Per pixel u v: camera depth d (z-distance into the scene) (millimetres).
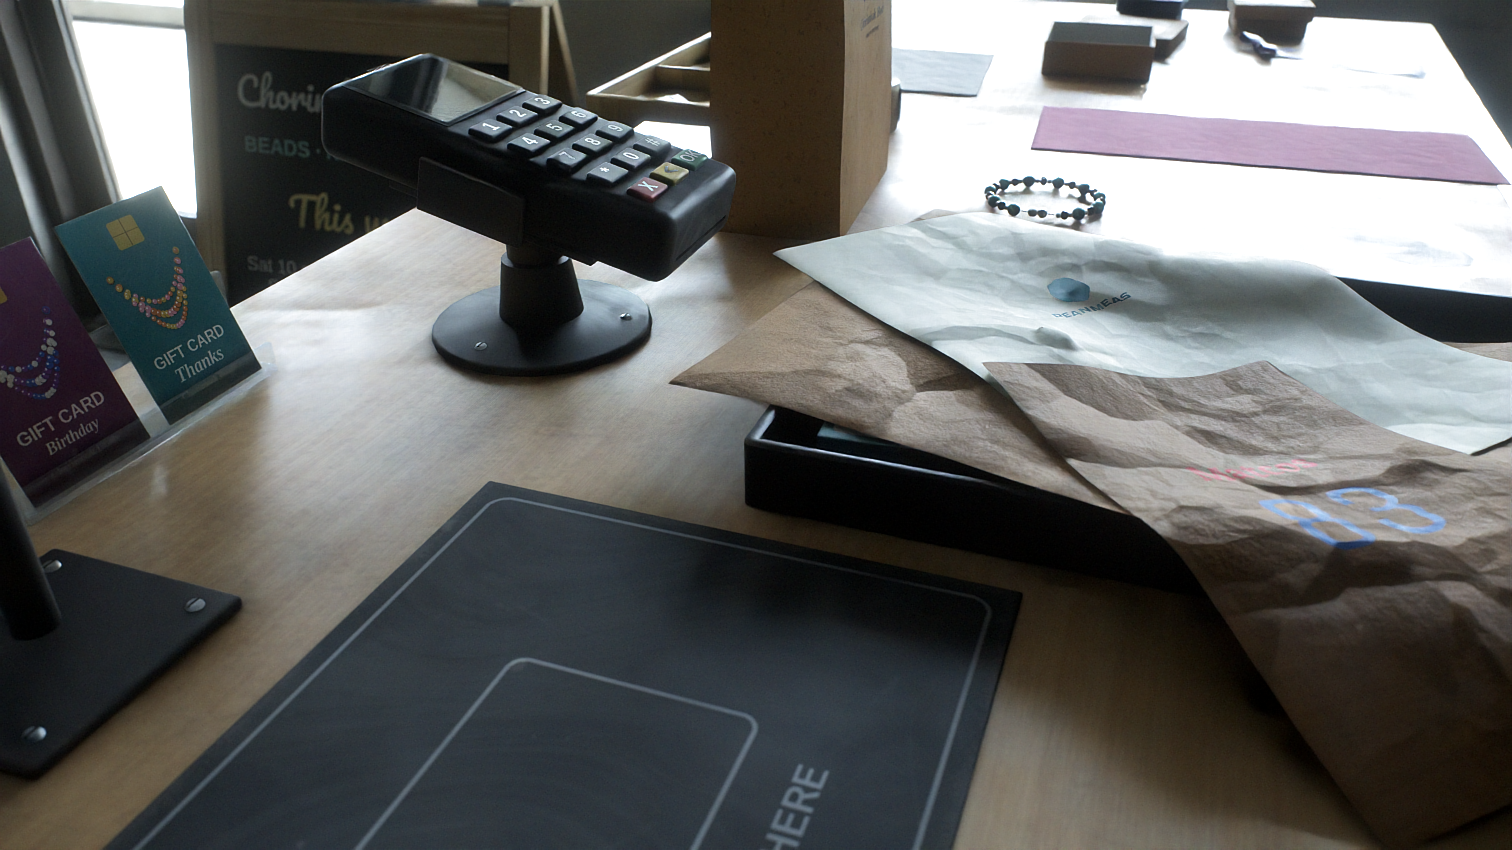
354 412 485
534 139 488
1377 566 342
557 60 1569
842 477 402
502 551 397
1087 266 553
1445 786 299
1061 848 291
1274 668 321
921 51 1063
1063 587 383
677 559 393
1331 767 304
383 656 351
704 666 347
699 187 494
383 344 541
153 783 311
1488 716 308
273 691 338
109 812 302
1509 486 382
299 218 1677
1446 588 335
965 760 314
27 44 2479
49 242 2658
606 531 407
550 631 361
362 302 583
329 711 331
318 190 1656
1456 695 313
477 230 490
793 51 610
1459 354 487
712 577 384
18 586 334
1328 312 519
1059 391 436
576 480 440
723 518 418
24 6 2446
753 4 600
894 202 711
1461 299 521
